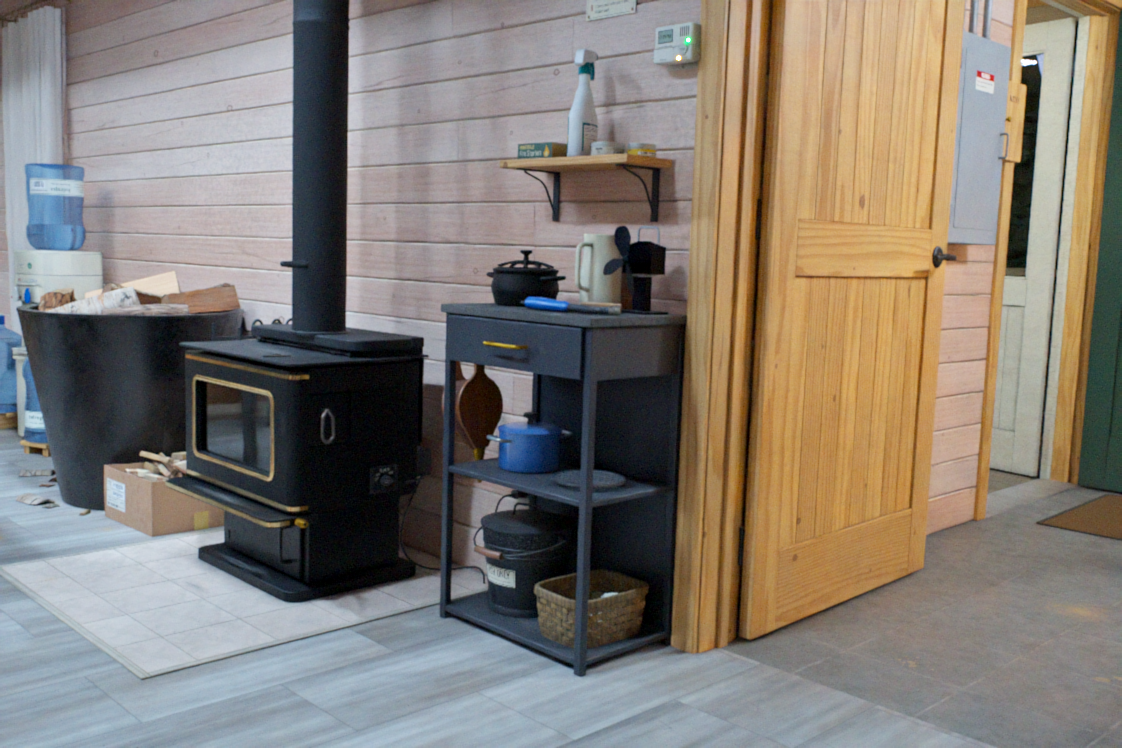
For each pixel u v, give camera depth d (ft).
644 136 8.717
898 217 9.990
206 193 14.235
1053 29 15.568
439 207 10.689
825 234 9.035
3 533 11.378
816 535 9.511
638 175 8.483
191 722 7.092
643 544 8.906
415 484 10.181
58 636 8.525
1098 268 15.220
